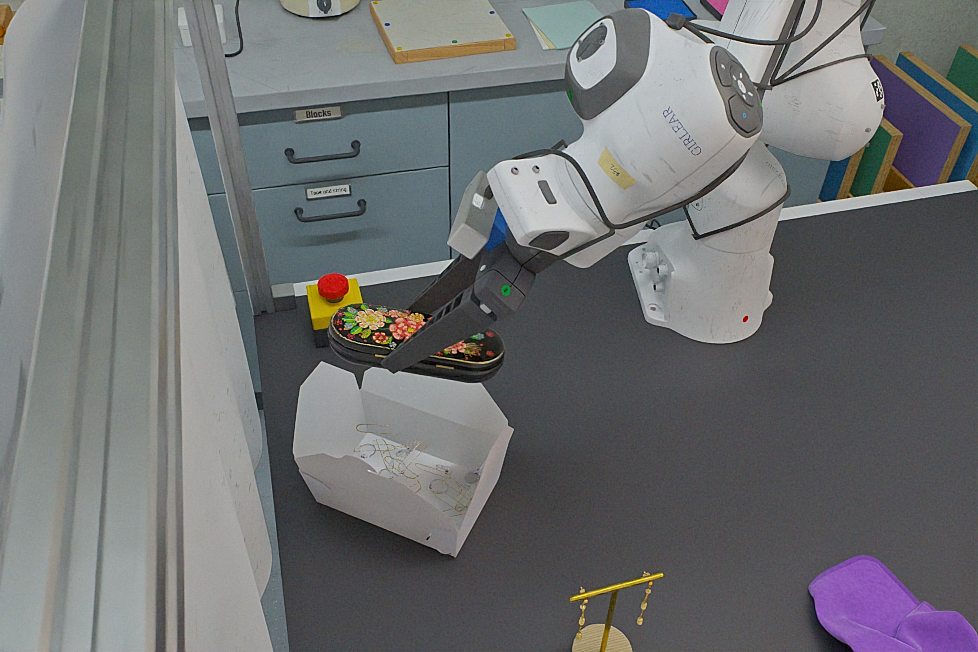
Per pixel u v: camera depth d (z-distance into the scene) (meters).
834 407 1.095
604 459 1.031
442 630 0.872
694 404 1.096
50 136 0.386
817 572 0.925
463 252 0.698
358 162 1.746
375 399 1.018
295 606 0.890
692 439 1.055
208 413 0.724
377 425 1.041
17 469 0.193
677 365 1.145
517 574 0.919
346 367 1.136
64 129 0.402
